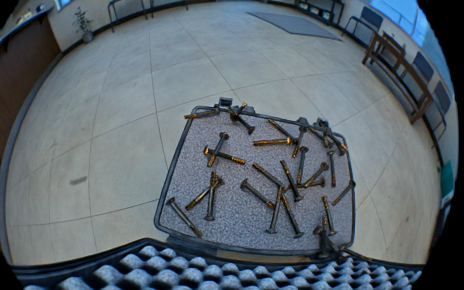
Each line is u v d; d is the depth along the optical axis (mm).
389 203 293
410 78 710
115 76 688
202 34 925
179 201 300
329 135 336
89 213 326
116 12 1449
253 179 324
